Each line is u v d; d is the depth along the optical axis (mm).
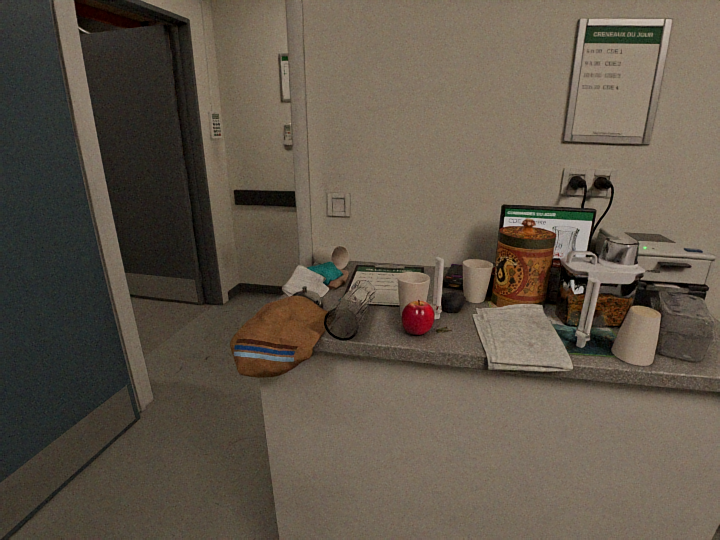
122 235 3196
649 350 774
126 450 1761
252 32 2777
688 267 913
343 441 1029
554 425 885
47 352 1453
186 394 2154
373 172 1306
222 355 2533
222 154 3091
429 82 1179
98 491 1547
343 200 1345
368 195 1335
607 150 1139
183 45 2594
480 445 945
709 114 1051
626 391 821
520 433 910
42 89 1345
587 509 945
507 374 866
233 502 1520
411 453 996
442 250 1346
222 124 3055
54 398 1492
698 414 804
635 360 784
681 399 801
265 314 954
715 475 843
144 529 1400
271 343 903
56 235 1455
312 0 1167
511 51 1106
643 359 779
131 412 1890
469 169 1240
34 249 1377
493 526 1025
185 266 3141
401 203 1321
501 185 1236
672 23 1000
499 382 876
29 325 1379
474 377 885
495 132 1188
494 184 1239
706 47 1000
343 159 1312
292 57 1223
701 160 1093
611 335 901
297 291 1042
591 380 798
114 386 1780
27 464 1393
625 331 795
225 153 3131
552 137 1159
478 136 1202
